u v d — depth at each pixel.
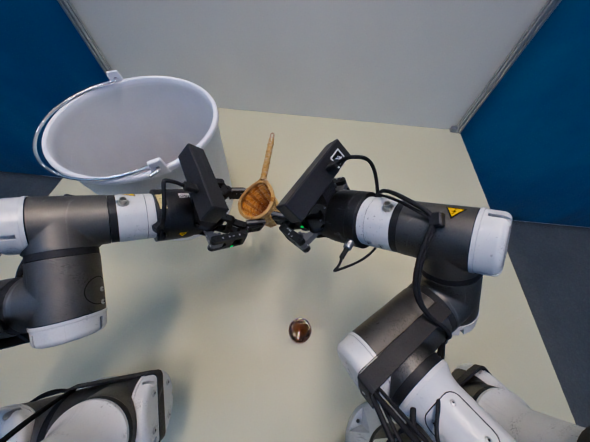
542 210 1.488
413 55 0.722
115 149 0.578
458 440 0.176
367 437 0.390
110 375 0.474
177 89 0.550
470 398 0.195
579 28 0.710
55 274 0.244
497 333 0.551
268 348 0.513
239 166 0.778
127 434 0.275
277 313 0.550
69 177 0.371
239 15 0.671
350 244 0.288
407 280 0.606
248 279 0.588
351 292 0.584
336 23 0.669
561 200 1.391
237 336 0.522
